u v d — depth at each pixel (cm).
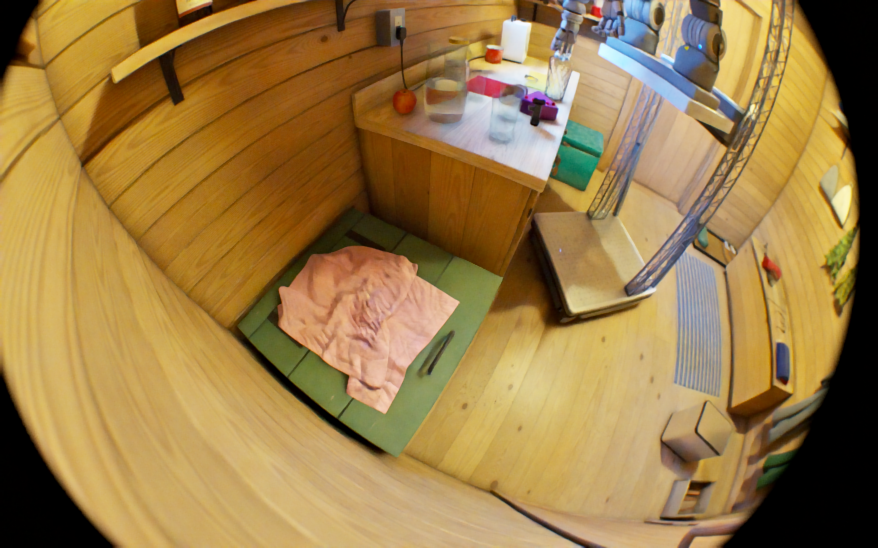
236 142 48.1
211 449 10.5
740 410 55.4
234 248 57.9
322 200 81.4
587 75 163.6
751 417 47.2
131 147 27.7
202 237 48.5
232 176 50.6
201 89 35.8
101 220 20.0
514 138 69.1
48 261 5.4
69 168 13.6
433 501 30.9
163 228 38.9
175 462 6.4
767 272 77.5
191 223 44.9
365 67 71.0
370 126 76.0
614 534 24.8
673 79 45.7
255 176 56.2
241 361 43.8
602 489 63.4
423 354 62.4
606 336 115.0
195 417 12.5
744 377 62.7
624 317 120.7
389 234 86.5
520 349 114.9
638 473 63.2
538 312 126.9
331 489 17.6
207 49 32.6
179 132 35.6
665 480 54.0
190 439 9.5
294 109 57.8
